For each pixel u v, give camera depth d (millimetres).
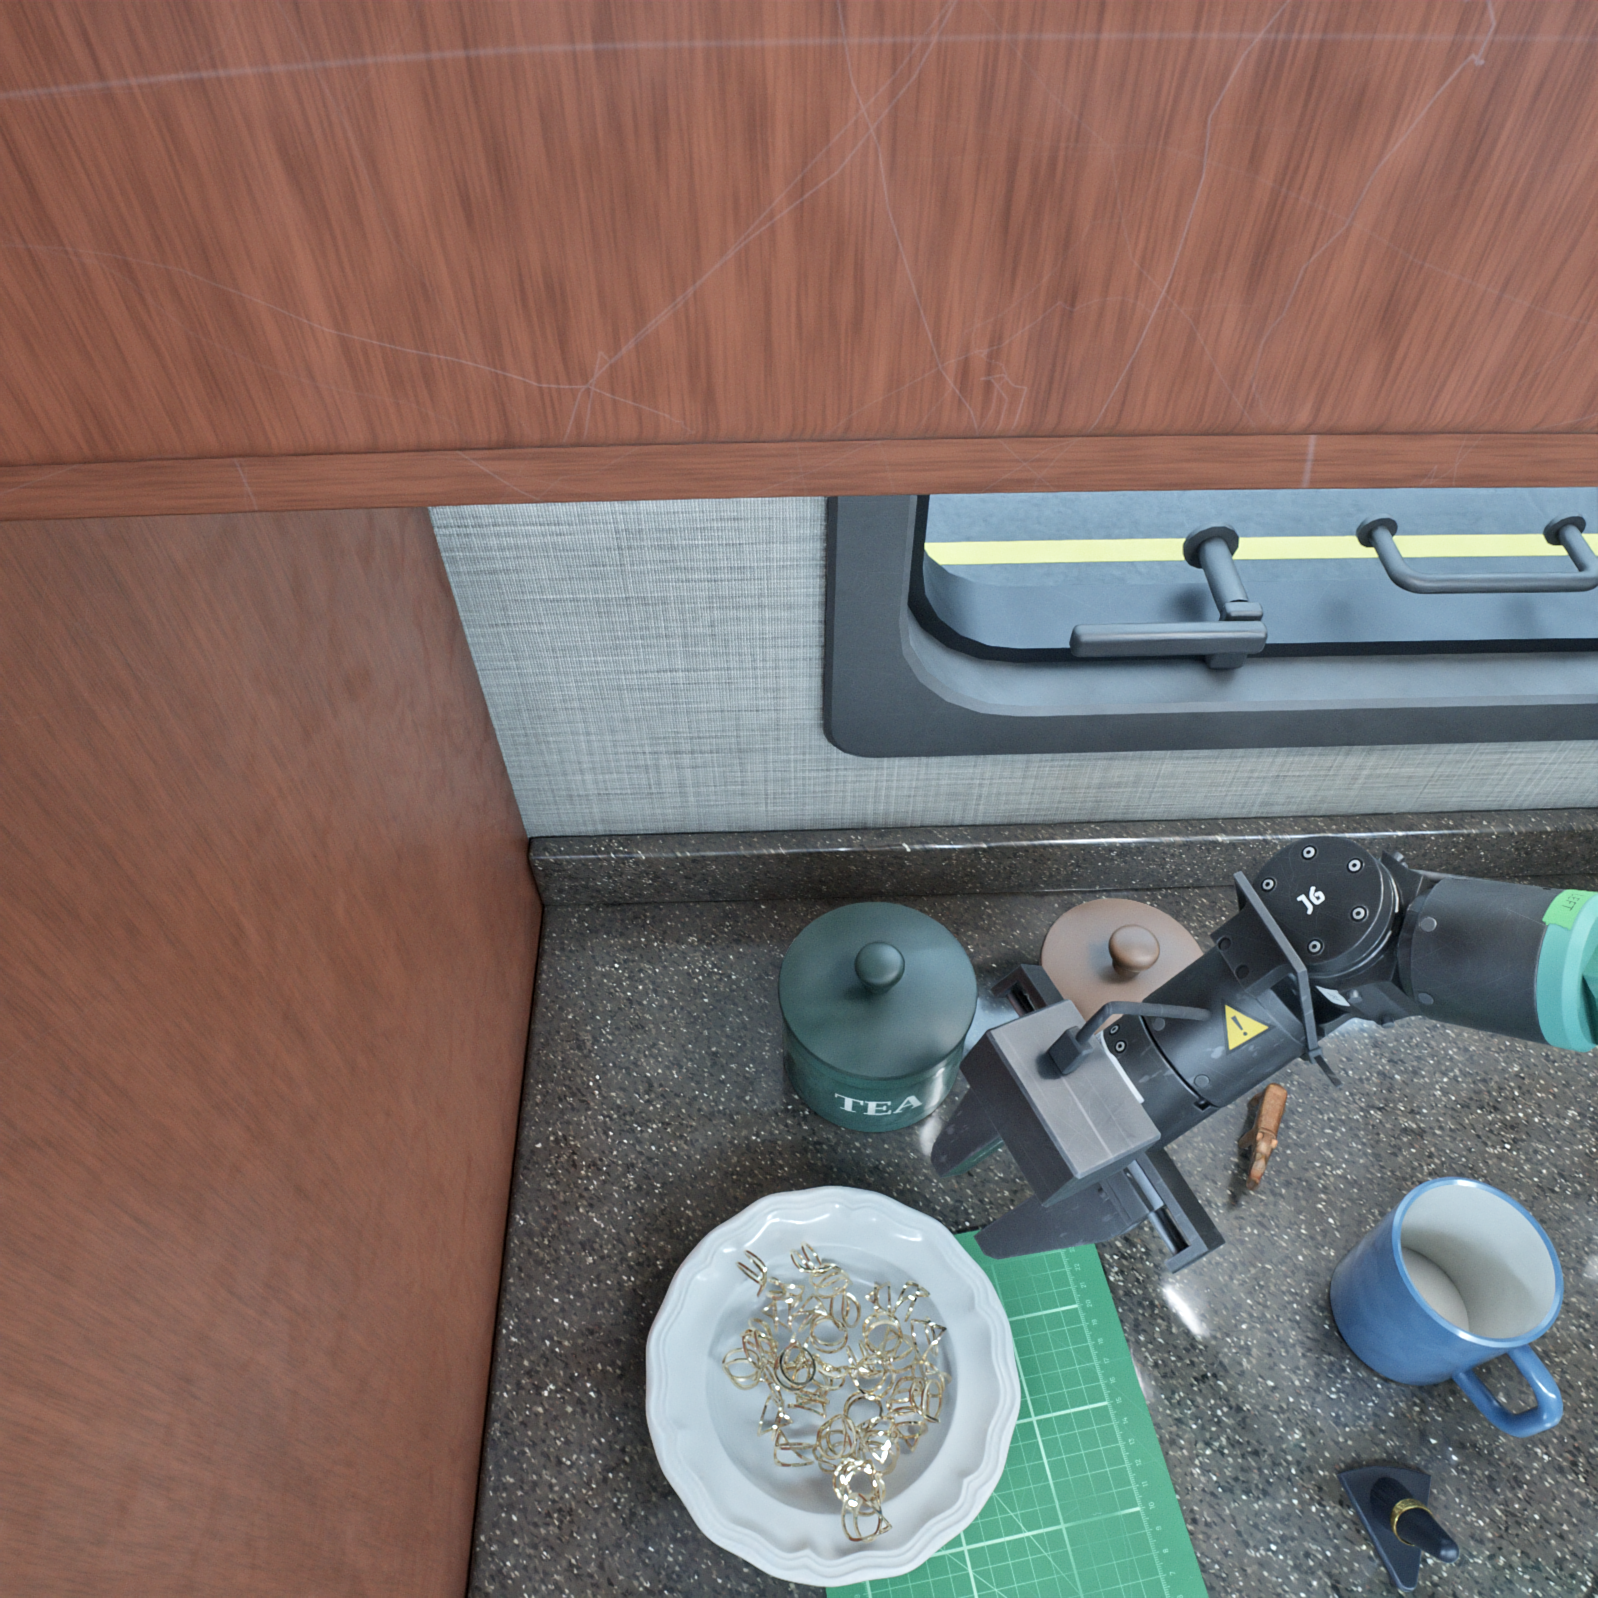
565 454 173
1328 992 482
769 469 177
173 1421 299
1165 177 124
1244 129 120
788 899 802
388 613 495
